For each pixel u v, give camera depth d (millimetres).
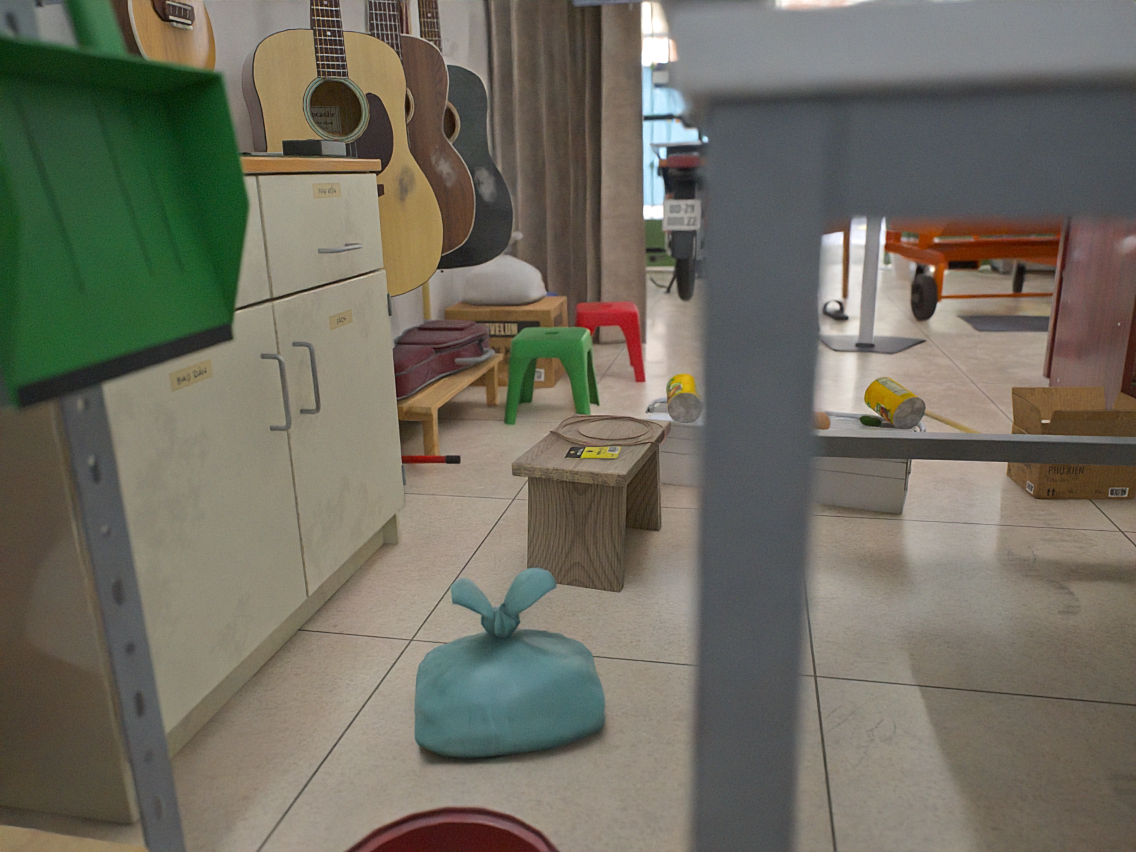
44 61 529
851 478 1784
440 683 1072
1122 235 1935
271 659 1293
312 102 1726
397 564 1597
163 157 668
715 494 297
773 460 290
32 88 555
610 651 1290
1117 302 1949
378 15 1851
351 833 947
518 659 1081
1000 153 253
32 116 552
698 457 295
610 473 1398
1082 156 249
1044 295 3849
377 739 1103
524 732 1049
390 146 1708
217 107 671
